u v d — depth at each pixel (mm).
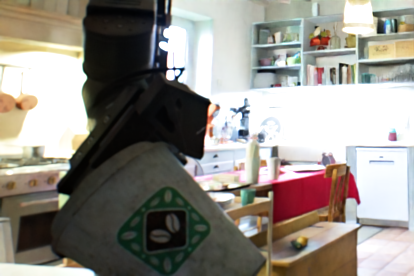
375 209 5091
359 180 5207
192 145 353
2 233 1807
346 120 6010
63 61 3971
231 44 6035
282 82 6078
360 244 4398
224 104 5826
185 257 292
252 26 6359
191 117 364
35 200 2980
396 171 5073
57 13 3242
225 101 5848
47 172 3091
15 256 2850
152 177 308
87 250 288
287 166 4053
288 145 5556
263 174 3510
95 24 406
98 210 288
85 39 403
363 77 5861
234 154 4957
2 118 3490
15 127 3568
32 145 3387
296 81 6190
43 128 3779
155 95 353
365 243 4432
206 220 310
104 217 288
